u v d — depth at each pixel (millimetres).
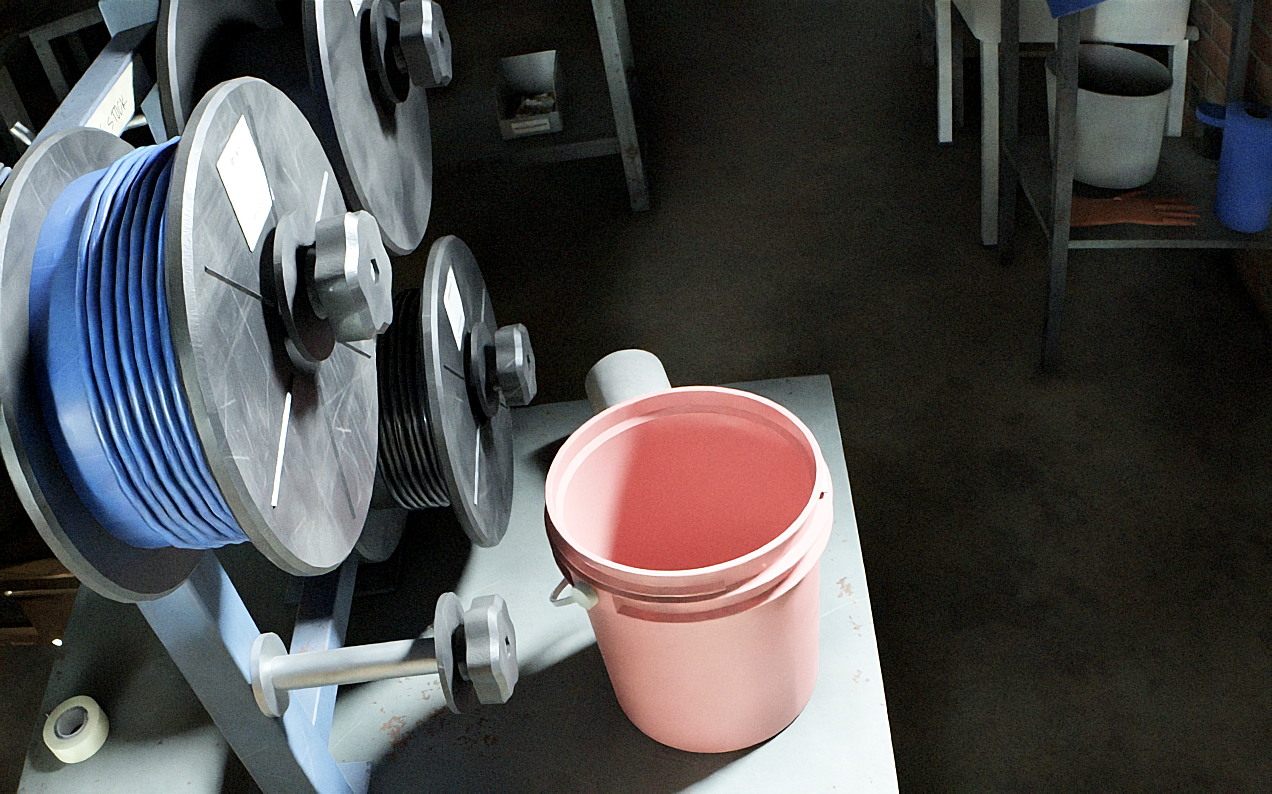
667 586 737
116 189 463
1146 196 2092
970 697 1922
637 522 889
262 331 496
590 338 2542
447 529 1059
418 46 645
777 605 775
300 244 506
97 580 523
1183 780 1785
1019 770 1840
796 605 793
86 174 497
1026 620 1985
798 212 2710
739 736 876
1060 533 2074
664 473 865
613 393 1006
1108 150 2039
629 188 2738
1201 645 1908
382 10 645
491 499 930
